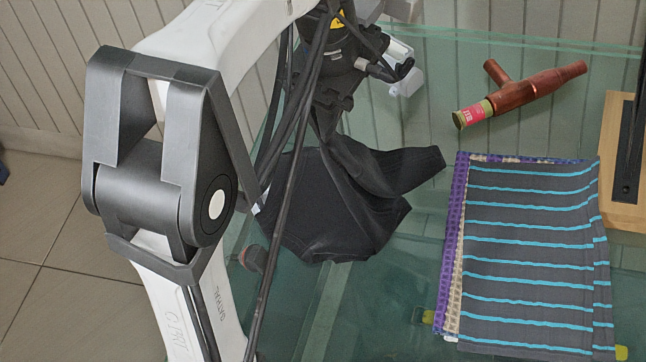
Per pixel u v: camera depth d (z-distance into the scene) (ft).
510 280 3.235
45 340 7.027
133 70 1.928
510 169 3.527
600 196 3.318
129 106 1.985
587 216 3.293
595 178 3.355
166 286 2.201
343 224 3.474
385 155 3.642
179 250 2.043
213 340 2.215
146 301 7.124
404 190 3.509
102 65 1.951
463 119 3.652
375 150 3.664
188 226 1.964
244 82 6.613
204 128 1.904
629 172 3.296
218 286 2.326
